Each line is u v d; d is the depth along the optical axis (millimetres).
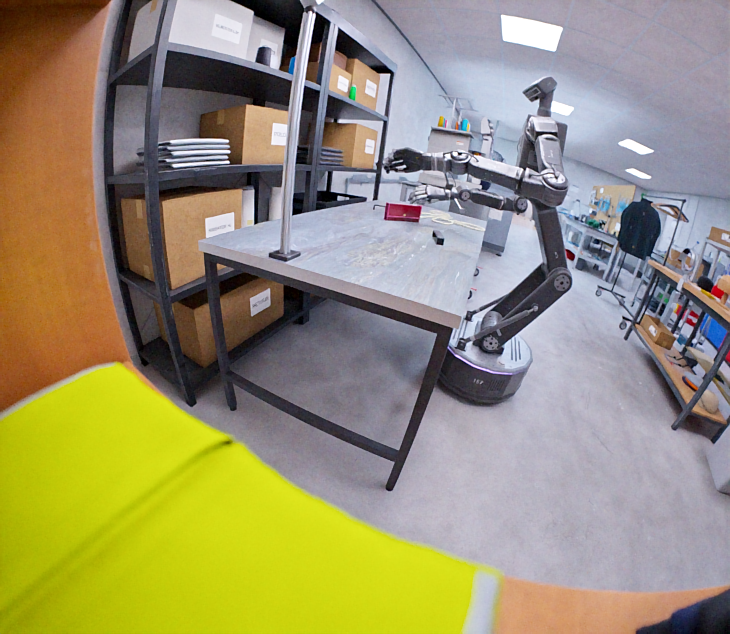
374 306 644
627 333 2221
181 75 740
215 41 682
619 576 522
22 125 72
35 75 61
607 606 77
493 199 1216
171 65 615
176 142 737
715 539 434
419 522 824
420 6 1689
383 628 54
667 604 56
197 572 60
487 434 1197
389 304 616
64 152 113
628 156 4042
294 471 950
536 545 719
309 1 402
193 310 1054
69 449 80
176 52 521
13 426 74
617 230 4068
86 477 73
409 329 1925
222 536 75
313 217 1198
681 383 1308
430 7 1676
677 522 624
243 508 88
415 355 1678
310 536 83
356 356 1604
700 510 620
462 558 704
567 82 2354
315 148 1320
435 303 594
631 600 73
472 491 938
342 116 1893
